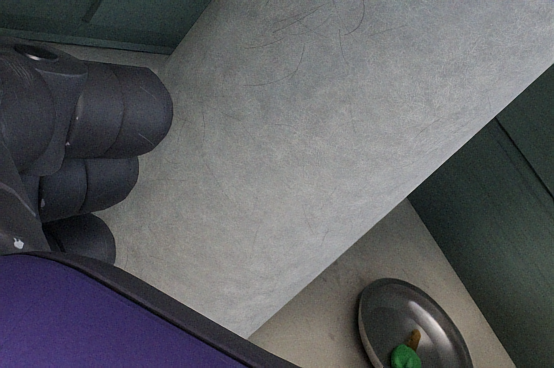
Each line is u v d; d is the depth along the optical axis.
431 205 0.779
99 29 0.459
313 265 0.361
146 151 0.184
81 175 0.204
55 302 0.064
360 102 0.291
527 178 0.717
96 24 0.454
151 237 0.351
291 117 0.301
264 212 0.327
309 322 0.562
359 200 0.327
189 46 0.335
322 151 0.306
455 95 0.290
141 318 0.065
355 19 0.277
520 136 0.717
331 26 0.282
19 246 0.084
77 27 0.449
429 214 0.781
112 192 0.213
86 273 0.069
